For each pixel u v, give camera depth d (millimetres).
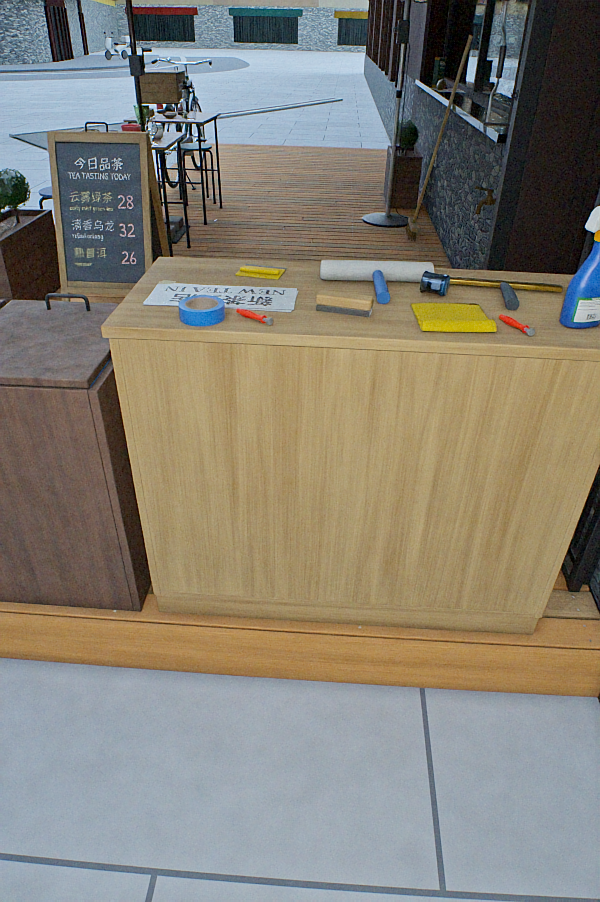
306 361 1132
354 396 1168
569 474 1243
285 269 1387
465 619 1521
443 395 1155
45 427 1253
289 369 1143
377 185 5981
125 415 1224
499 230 2620
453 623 1532
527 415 1169
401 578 1445
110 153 2766
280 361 1135
